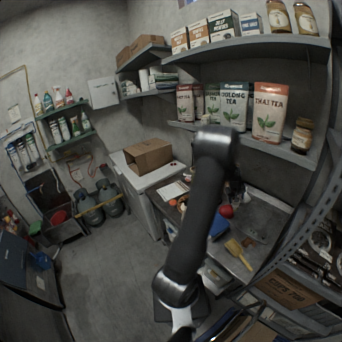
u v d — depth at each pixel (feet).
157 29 2.921
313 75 1.038
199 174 0.960
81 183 5.511
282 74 1.453
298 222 1.554
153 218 4.247
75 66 3.541
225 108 1.952
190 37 1.805
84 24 2.773
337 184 0.539
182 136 4.304
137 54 2.819
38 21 1.435
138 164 3.726
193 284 1.006
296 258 1.056
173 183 3.535
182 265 0.956
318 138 1.385
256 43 1.004
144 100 5.317
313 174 1.596
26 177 3.753
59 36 2.478
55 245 4.607
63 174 4.851
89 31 3.078
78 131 4.259
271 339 0.824
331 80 0.822
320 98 1.116
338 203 1.243
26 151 3.336
